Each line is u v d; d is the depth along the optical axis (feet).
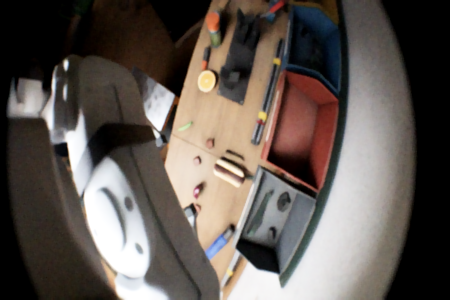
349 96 0.615
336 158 0.712
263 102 1.810
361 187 0.416
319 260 0.616
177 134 2.067
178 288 0.165
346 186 0.569
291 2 0.890
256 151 1.935
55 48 6.764
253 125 1.904
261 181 1.210
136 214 0.168
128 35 4.977
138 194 0.173
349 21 0.445
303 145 1.116
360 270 0.224
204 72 1.810
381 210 0.202
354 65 0.511
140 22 4.829
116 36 5.071
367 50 0.308
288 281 0.855
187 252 0.292
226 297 2.042
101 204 0.171
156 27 4.772
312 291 0.536
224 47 1.834
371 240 0.222
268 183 1.203
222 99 1.926
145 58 4.987
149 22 4.780
